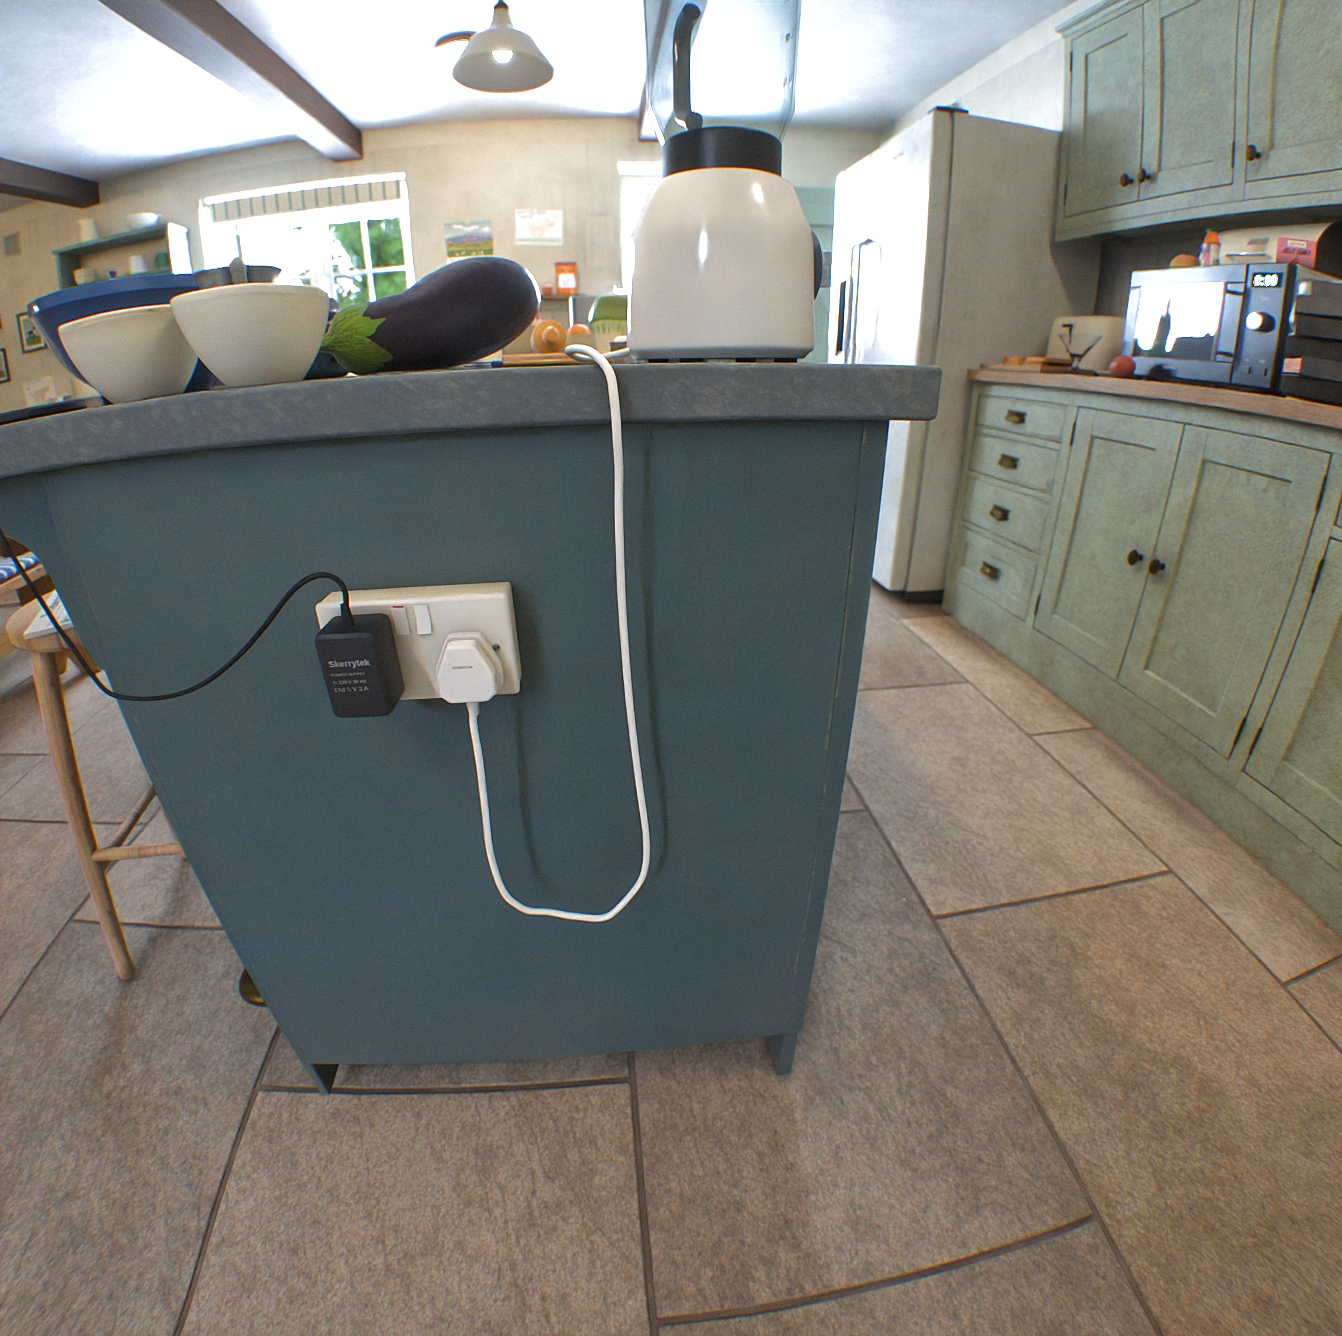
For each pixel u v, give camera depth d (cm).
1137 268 189.0
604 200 366.5
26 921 98.6
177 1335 45.6
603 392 41.5
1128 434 143.1
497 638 46.6
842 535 49.7
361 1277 56.2
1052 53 203.6
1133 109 143.5
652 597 50.2
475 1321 53.2
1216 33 108.5
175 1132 68.8
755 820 61.1
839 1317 53.5
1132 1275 51.3
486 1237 62.4
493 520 46.3
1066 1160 66.9
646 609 50.6
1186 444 125.9
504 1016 70.4
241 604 46.7
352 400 39.9
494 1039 72.2
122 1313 46.2
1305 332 93.2
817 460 46.9
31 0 138.3
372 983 66.1
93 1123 66.6
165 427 38.9
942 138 178.7
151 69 202.4
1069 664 171.6
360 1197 65.3
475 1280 57.6
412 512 45.4
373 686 43.0
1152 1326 45.8
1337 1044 71.1
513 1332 52.5
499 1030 71.5
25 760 148.9
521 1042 72.9
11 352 349.2
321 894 59.8
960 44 236.2
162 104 239.3
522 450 44.4
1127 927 100.9
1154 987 88.9
